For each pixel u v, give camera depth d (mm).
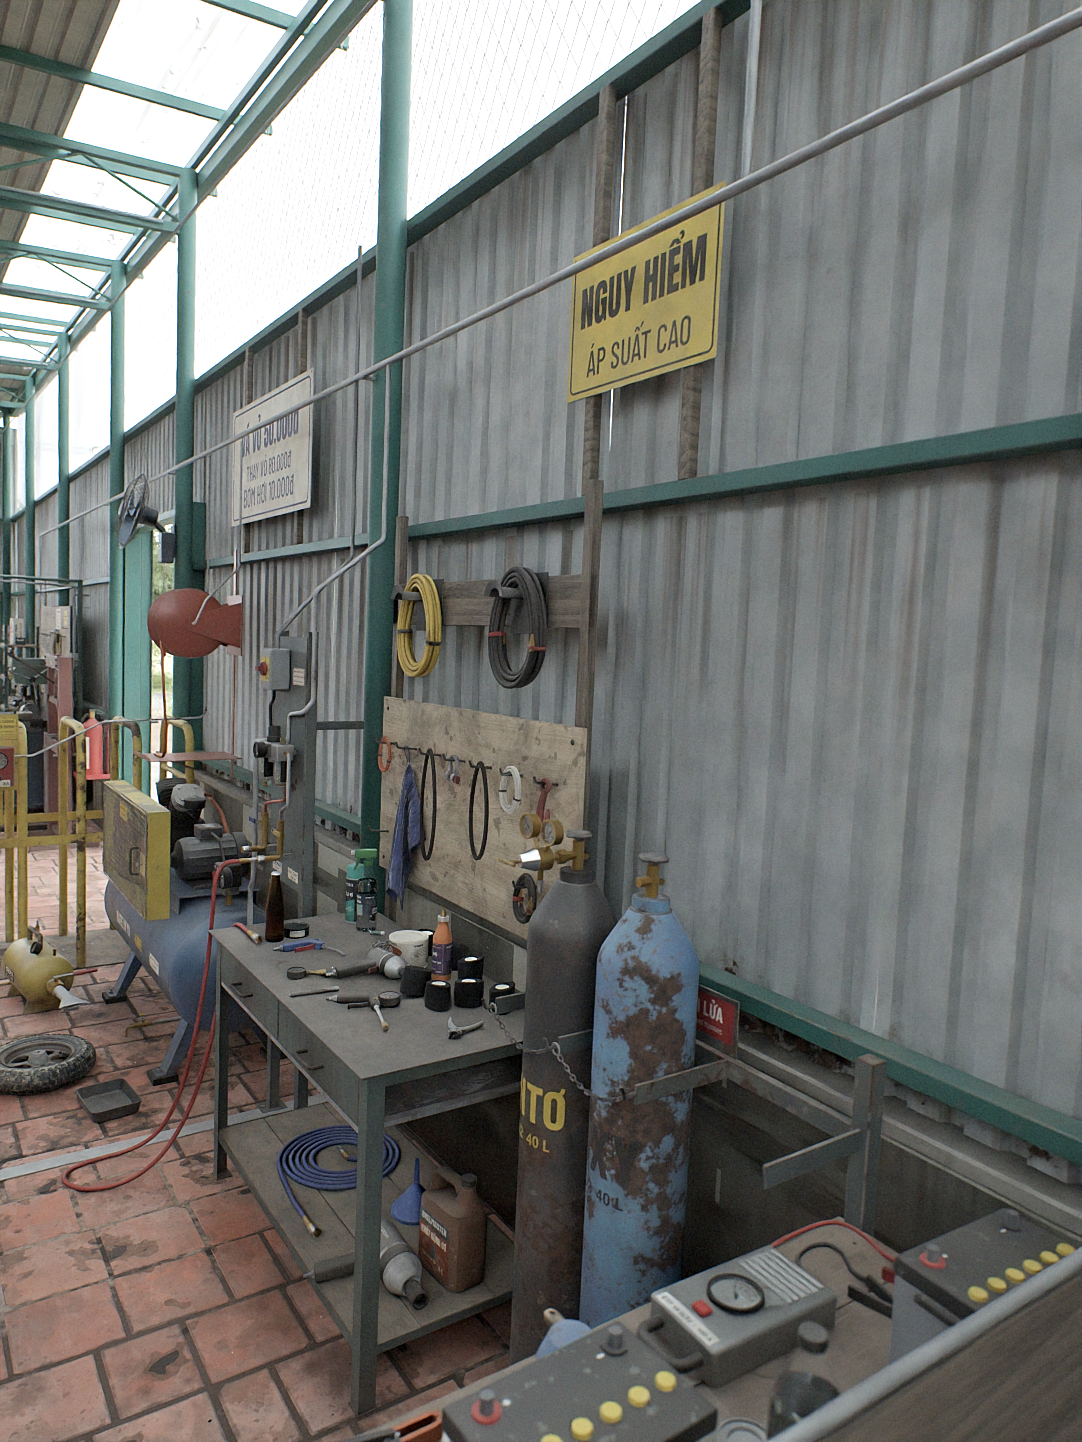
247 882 4273
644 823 2629
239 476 5269
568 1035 2147
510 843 2792
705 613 2437
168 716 5807
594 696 2809
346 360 4296
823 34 2123
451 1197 2564
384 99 3486
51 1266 2794
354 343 4190
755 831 2297
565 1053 2145
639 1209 2013
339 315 4319
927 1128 1874
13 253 7678
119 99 5325
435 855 3173
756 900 2296
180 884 4191
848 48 2047
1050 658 1724
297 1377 2418
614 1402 1097
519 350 3104
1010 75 1756
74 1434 2220
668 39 2401
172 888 4121
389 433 3580
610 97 2601
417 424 3711
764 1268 1567
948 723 1873
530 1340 2295
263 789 5034
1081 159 1654
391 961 2830
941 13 1870
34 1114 3653
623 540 2721
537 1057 2247
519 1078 2553
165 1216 3055
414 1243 2716
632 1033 1988
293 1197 2886
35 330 9703
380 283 3538
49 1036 4122
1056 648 1721
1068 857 1687
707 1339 1400
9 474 14433
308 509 4661
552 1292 2266
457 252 3458
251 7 4353
